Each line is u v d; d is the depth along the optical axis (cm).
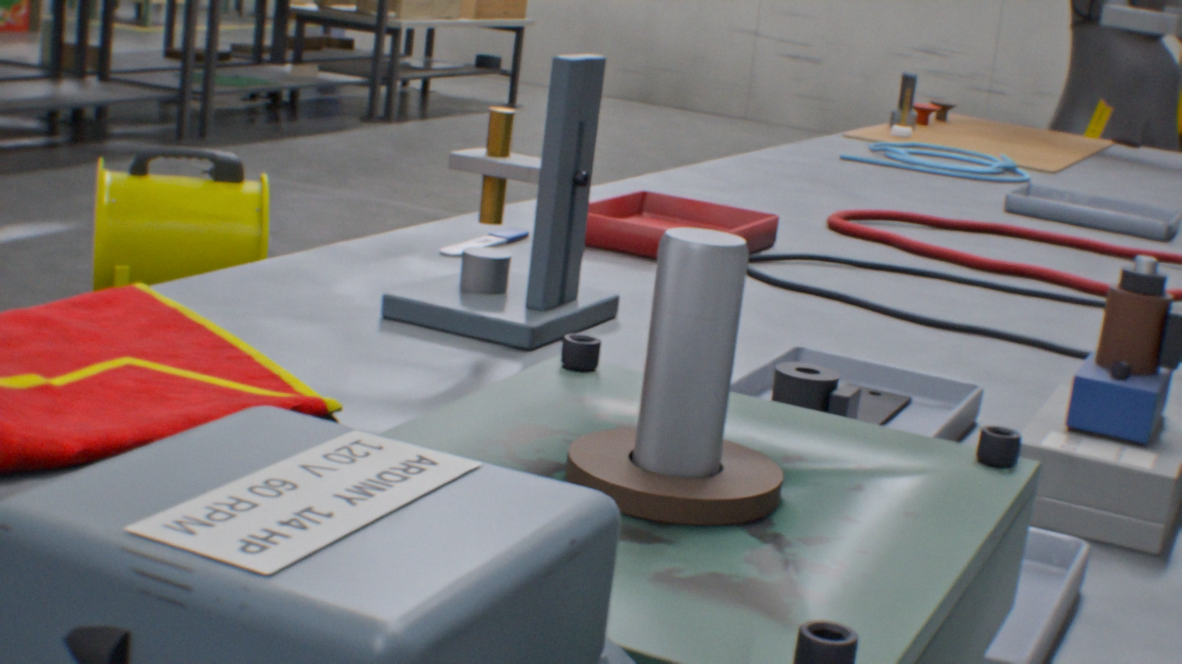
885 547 31.7
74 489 20.3
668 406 32.4
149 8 1219.0
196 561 18.7
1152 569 58.6
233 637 18.3
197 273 396.9
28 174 603.2
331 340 75.4
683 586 28.7
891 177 154.5
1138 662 50.2
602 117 982.8
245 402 61.4
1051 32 984.9
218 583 18.4
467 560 19.7
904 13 1017.5
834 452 37.1
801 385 65.1
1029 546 56.4
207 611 18.3
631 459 33.9
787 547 31.1
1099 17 251.9
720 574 29.5
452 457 23.1
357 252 94.4
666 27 1079.1
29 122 723.3
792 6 1044.2
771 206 128.6
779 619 27.8
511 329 77.8
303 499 20.9
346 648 17.7
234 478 21.4
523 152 801.8
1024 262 118.2
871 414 71.9
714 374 32.4
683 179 136.8
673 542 30.7
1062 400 68.2
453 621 18.5
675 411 32.4
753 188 136.7
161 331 72.5
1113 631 52.5
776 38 1052.0
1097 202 147.9
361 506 20.9
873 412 72.3
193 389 64.1
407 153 755.8
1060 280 110.8
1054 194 149.3
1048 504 61.3
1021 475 37.0
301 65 826.2
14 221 522.6
